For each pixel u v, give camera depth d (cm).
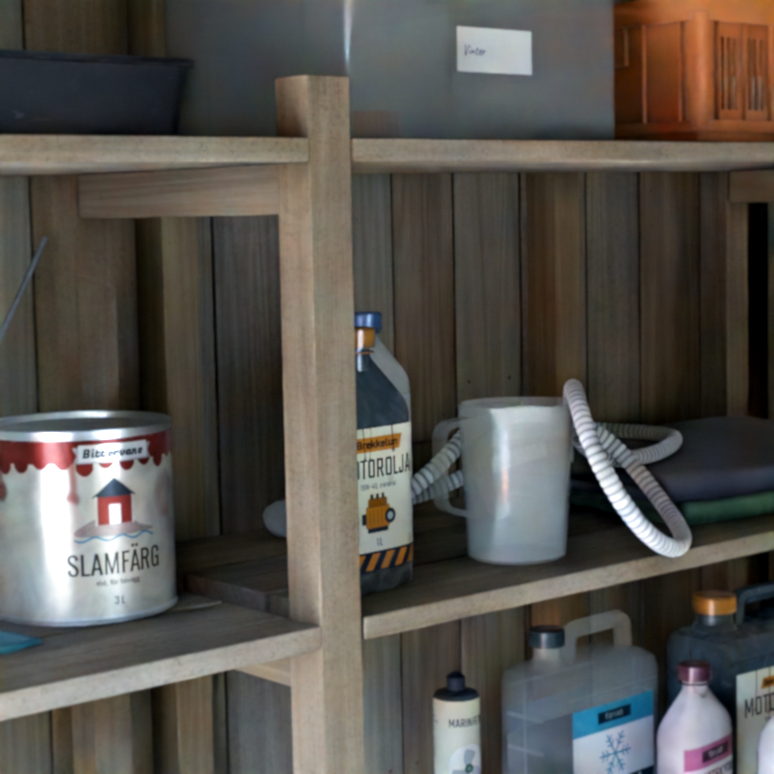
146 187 165.7
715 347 241.2
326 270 148.5
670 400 247.5
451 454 178.9
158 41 185.2
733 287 239.8
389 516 163.2
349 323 150.4
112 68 142.3
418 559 177.6
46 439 150.6
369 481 161.1
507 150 160.7
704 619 226.0
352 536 152.0
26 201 181.7
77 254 175.2
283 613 161.8
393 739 218.1
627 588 244.2
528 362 229.4
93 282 176.5
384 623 154.6
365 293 211.1
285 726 207.6
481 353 224.1
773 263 250.7
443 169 188.8
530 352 229.0
